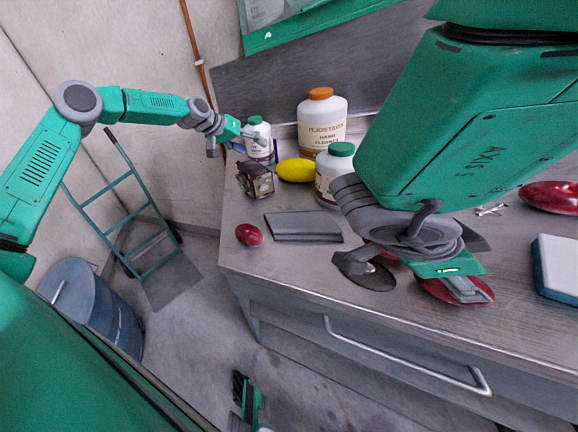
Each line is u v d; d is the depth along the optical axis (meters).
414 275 0.319
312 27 0.431
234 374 0.804
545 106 0.114
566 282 0.252
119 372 0.078
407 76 0.156
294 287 0.392
